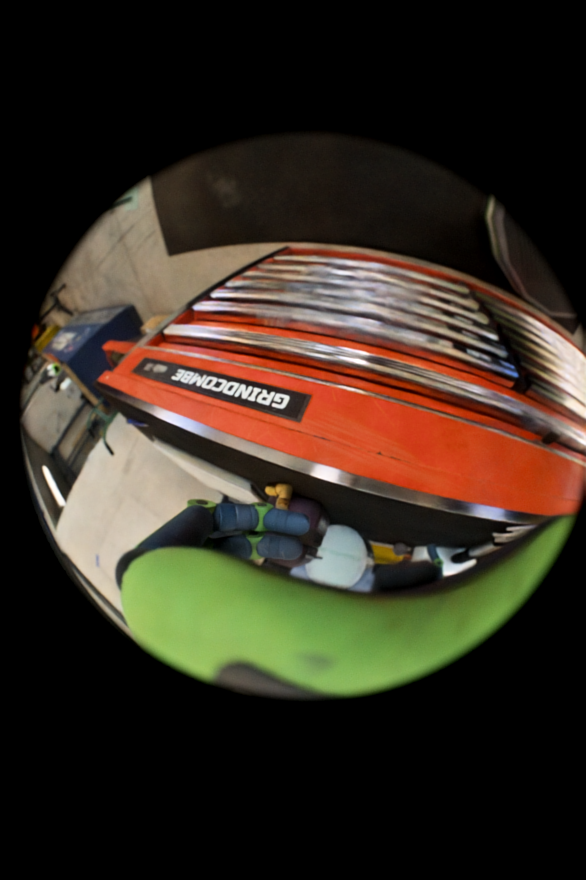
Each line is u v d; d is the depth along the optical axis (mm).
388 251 760
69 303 1808
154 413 224
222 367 268
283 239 855
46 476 1539
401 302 403
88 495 1080
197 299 437
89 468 1217
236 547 96
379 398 232
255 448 197
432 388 265
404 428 207
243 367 266
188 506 91
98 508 1036
